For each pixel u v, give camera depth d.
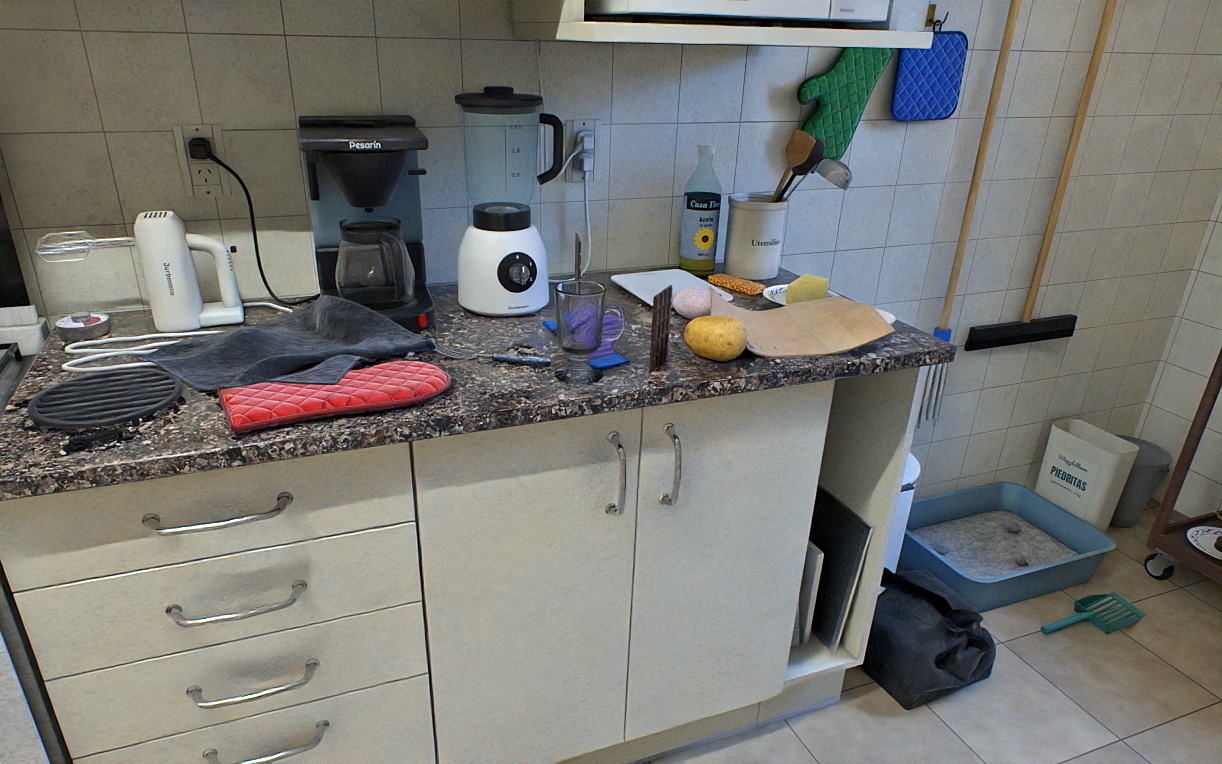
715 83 1.676
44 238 1.235
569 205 1.669
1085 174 2.163
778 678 1.622
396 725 1.307
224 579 1.091
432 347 1.286
